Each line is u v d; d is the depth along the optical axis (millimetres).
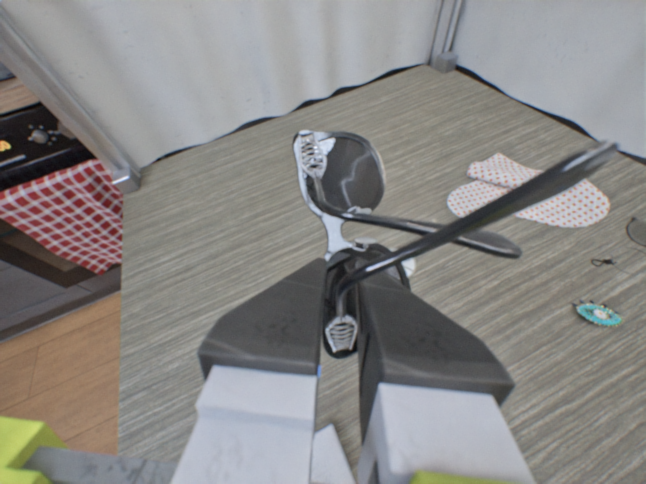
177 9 463
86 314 1245
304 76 655
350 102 669
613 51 435
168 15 462
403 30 669
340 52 651
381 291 84
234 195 525
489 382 51
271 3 509
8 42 376
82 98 487
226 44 539
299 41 593
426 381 52
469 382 51
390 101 649
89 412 998
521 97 579
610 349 299
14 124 602
